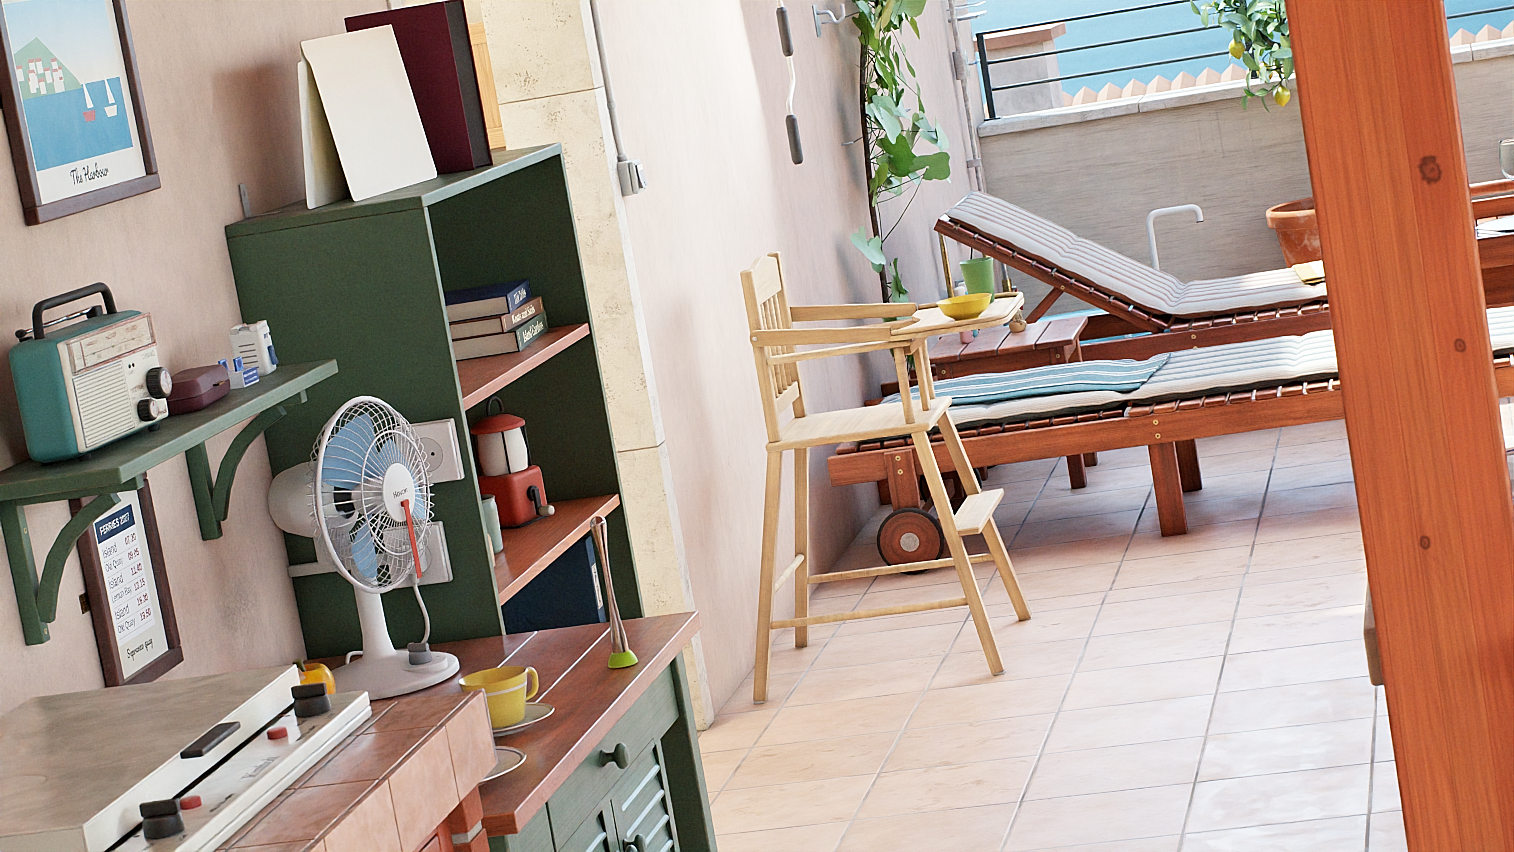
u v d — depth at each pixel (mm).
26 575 4014
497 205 5574
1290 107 12153
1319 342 8577
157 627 4399
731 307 8001
